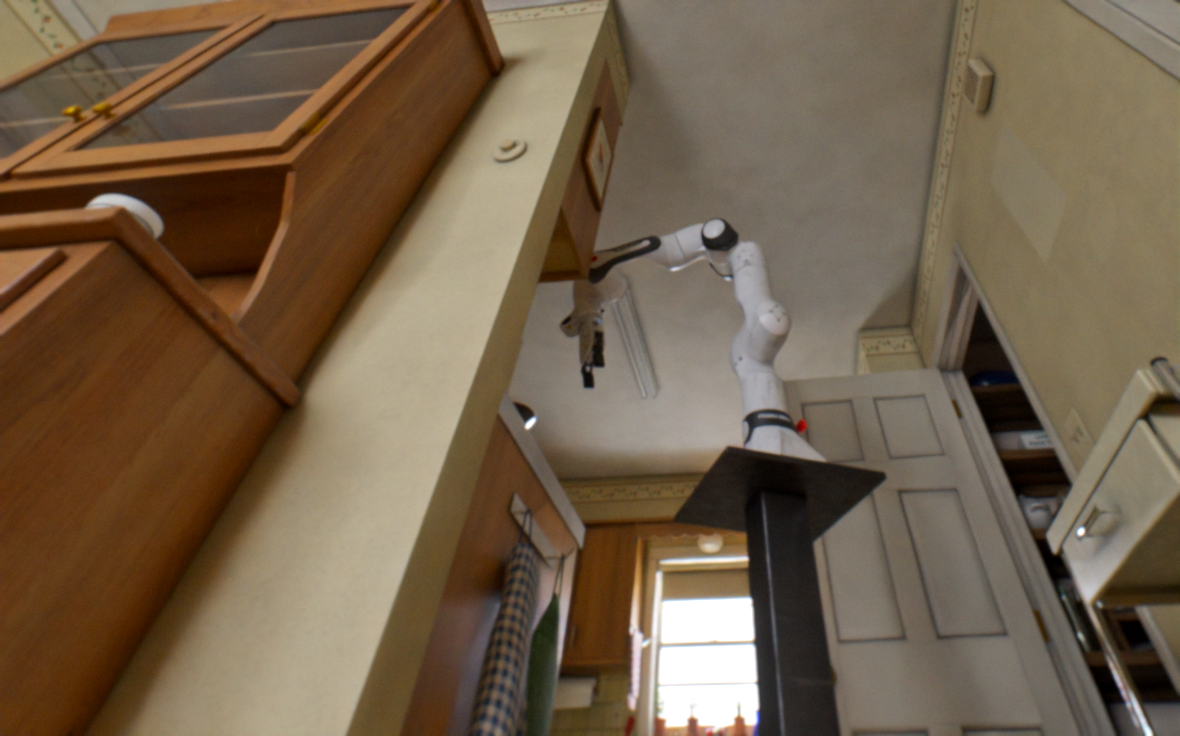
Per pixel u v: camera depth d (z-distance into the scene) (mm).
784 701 819
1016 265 1942
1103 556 883
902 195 2793
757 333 1308
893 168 2696
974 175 2216
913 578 2211
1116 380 1456
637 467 4417
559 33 1942
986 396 2893
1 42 2029
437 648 708
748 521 1069
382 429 808
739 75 2410
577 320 1605
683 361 3604
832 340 3470
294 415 844
